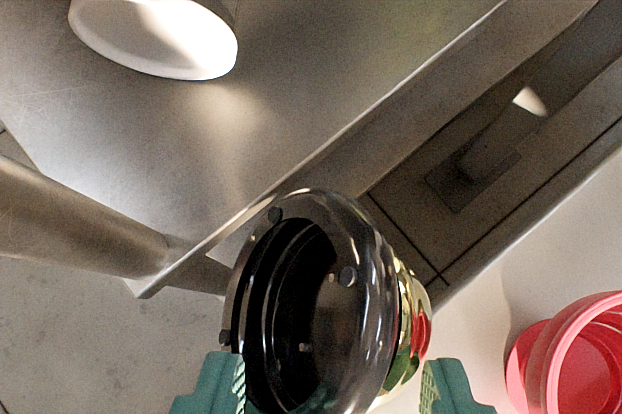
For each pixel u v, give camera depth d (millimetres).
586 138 941
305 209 181
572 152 937
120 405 873
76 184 404
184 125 411
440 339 301
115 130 412
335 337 183
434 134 774
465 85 783
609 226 311
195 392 153
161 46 388
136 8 342
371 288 150
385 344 148
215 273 563
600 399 290
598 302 217
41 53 424
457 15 424
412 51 419
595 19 456
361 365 147
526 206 921
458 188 923
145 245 344
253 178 403
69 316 901
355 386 147
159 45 387
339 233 164
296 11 427
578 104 953
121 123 413
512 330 301
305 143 407
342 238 162
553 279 306
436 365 168
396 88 415
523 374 278
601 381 292
